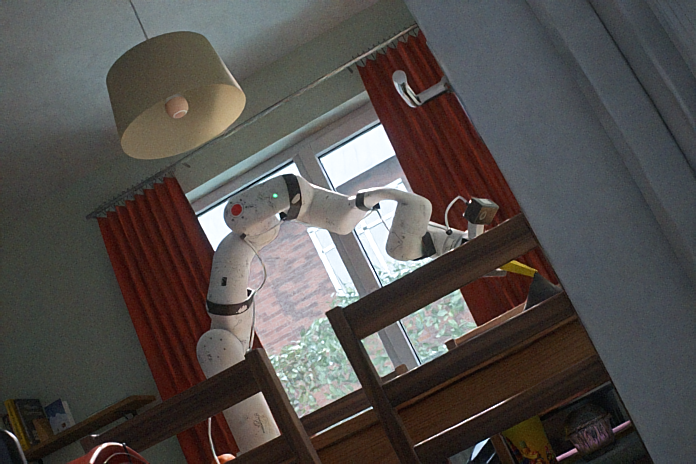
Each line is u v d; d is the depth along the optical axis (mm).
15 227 4331
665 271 308
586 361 1566
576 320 1761
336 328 1658
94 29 3258
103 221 4097
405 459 1612
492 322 2749
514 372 1777
